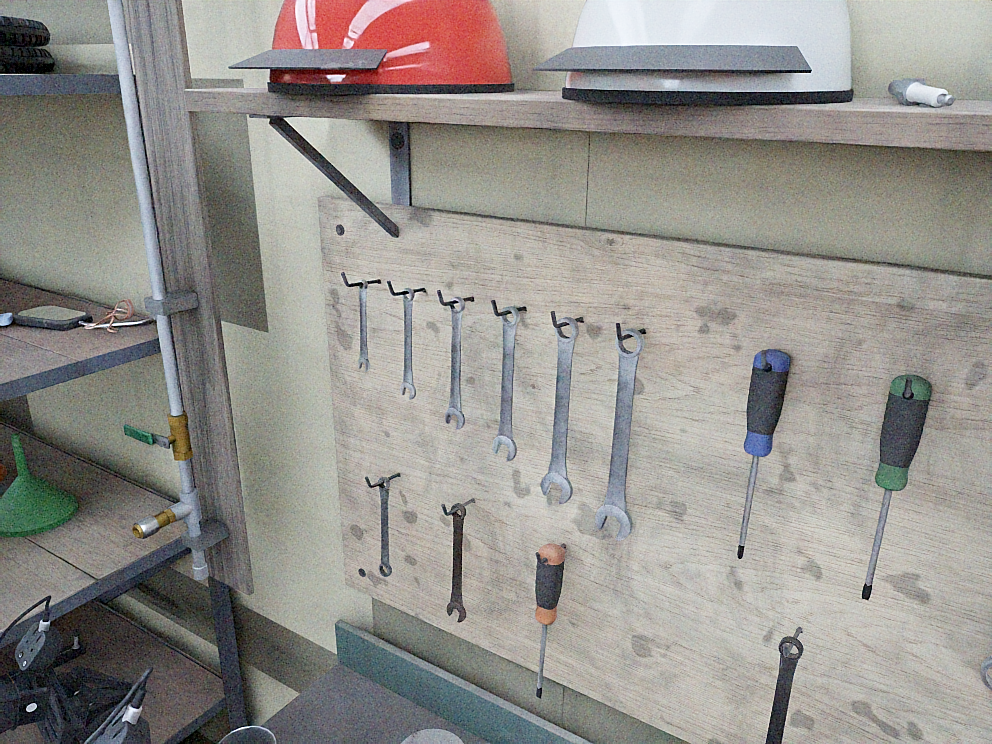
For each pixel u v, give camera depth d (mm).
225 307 1279
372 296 1066
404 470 1133
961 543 741
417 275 1012
